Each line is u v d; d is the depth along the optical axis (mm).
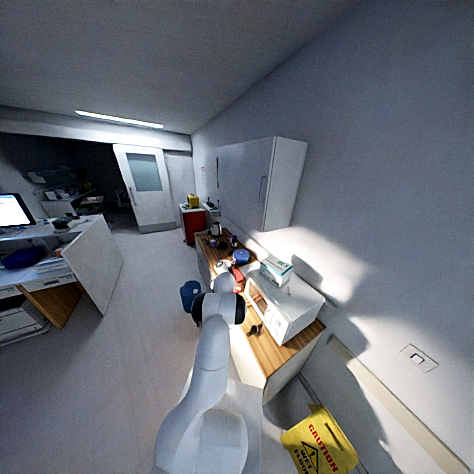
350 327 860
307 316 879
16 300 1524
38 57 1040
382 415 790
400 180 571
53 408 1146
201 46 848
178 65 1028
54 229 1771
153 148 3222
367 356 804
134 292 2188
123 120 2554
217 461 331
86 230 1813
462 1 404
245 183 1070
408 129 530
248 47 833
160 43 845
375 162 627
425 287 564
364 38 588
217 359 387
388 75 550
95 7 665
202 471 327
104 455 978
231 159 1201
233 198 1307
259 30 725
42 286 1414
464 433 544
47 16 724
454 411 556
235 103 1523
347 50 642
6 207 1496
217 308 489
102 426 1083
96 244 1978
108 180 5732
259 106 1208
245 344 981
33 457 957
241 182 1121
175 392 1265
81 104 1940
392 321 676
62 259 1532
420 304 585
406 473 738
